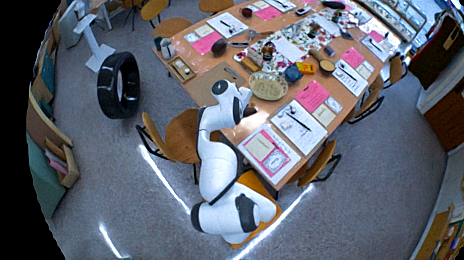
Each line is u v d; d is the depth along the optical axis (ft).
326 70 4.782
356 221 6.007
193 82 4.423
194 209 1.918
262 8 5.906
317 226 5.839
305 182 3.898
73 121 5.910
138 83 6.585
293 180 4.950
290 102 4.529
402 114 8.233
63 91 6.323
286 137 4.177
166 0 5.818
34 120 2.733
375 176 6.770
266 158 3.944
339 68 5.199
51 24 5.065
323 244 5.601
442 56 6.069
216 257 5.089
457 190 5.244
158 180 5.774
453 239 3.150
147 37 8.101
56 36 6.703
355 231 5.854
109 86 4.661
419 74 7.926
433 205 6.483
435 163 7.436
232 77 4.602
